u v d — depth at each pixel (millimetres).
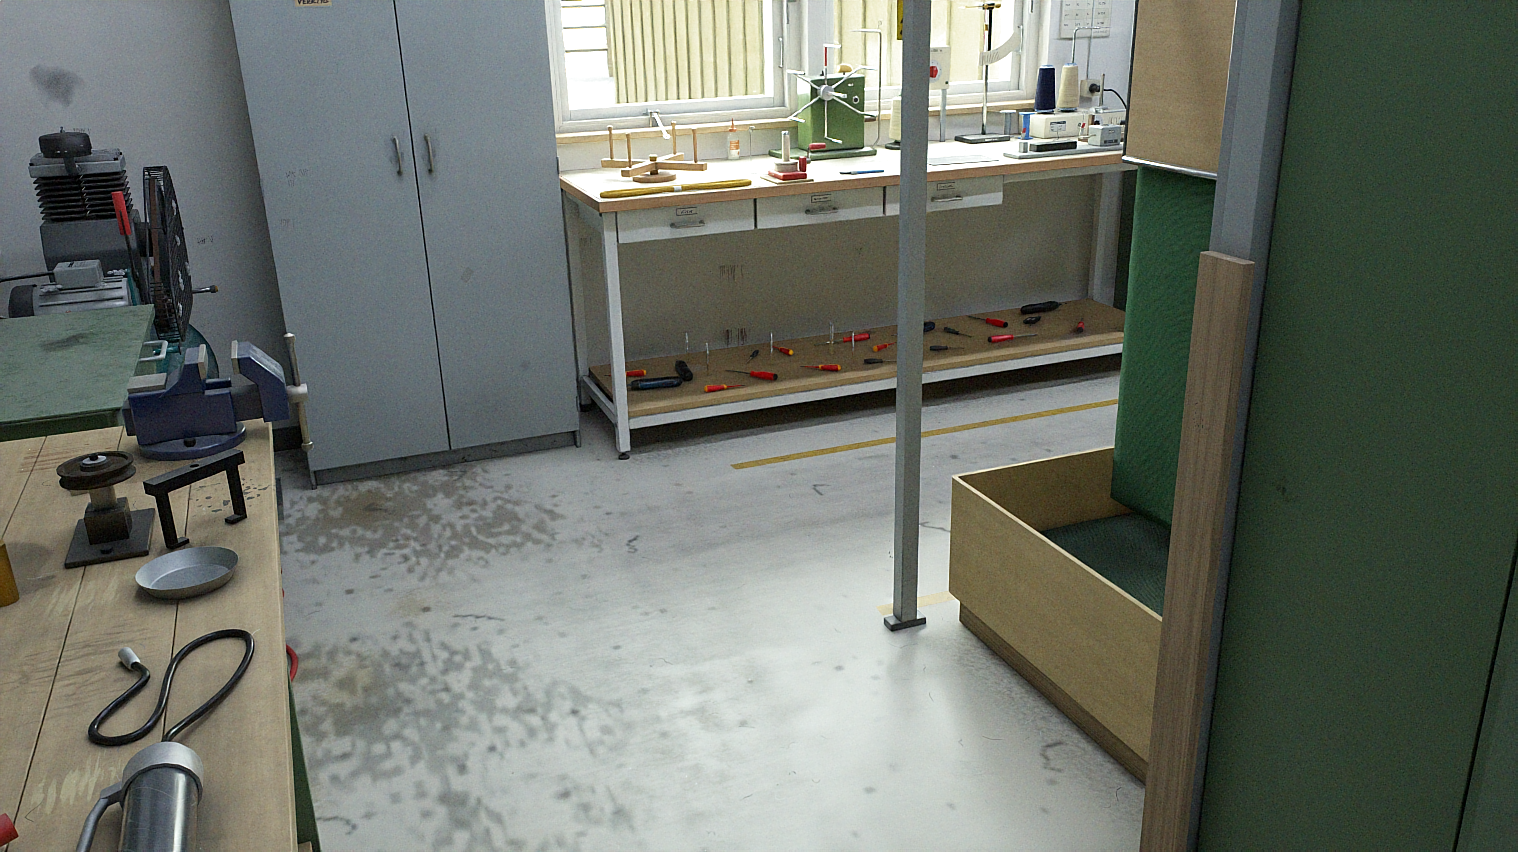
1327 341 1654
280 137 3625
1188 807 2033
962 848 2299
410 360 3975
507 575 3399
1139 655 2355
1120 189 5320
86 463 1498
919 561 3411
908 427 2874
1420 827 1637
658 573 3385
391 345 3937
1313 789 1809
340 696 2847
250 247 4117
